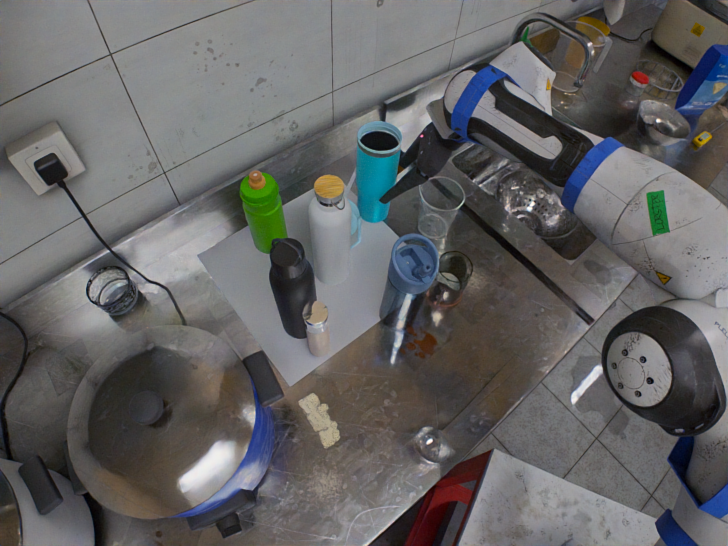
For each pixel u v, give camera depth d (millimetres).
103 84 576
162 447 474
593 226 443
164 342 549
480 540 700
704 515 318
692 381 306
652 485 1386
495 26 1121
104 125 622
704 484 324
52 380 726
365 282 864
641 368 333
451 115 557
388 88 1023
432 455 688
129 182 727
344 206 679
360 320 820
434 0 899
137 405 470
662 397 322
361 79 938
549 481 755
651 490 1377
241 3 630
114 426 483
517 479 757
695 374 305
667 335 323
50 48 492
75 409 502
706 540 313
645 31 1499
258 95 785
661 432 1492
